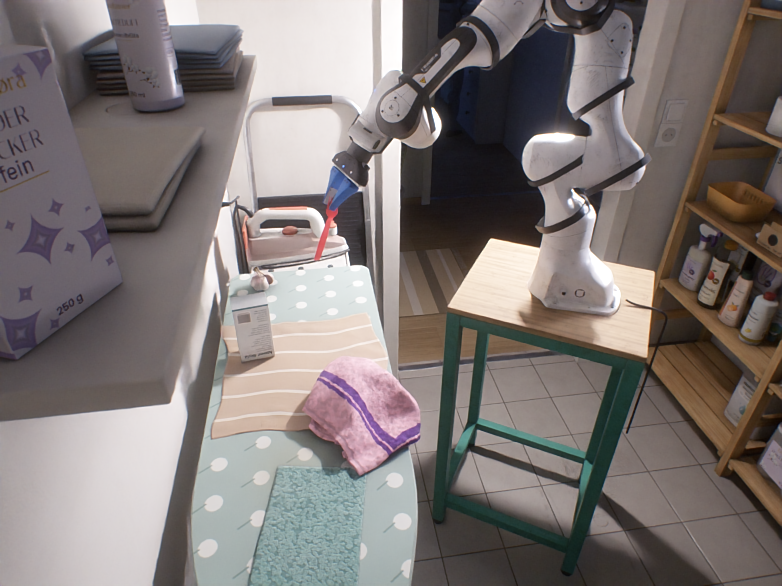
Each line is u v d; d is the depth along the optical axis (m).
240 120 0.622
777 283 1.931
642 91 1.807
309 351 1.156
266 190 1.800
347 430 0.930
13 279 0.253
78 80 0.669
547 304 1.303
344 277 1.403
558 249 1.261
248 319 1.070
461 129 5.314
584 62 1.095
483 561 1.678
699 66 1.789
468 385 2.327
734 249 1.882
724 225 1.832
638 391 2.296
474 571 1.652
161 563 0.826
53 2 0.619
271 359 1.134
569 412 2.196
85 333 0.281
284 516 0.828
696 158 1.917
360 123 1.205
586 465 1.813
